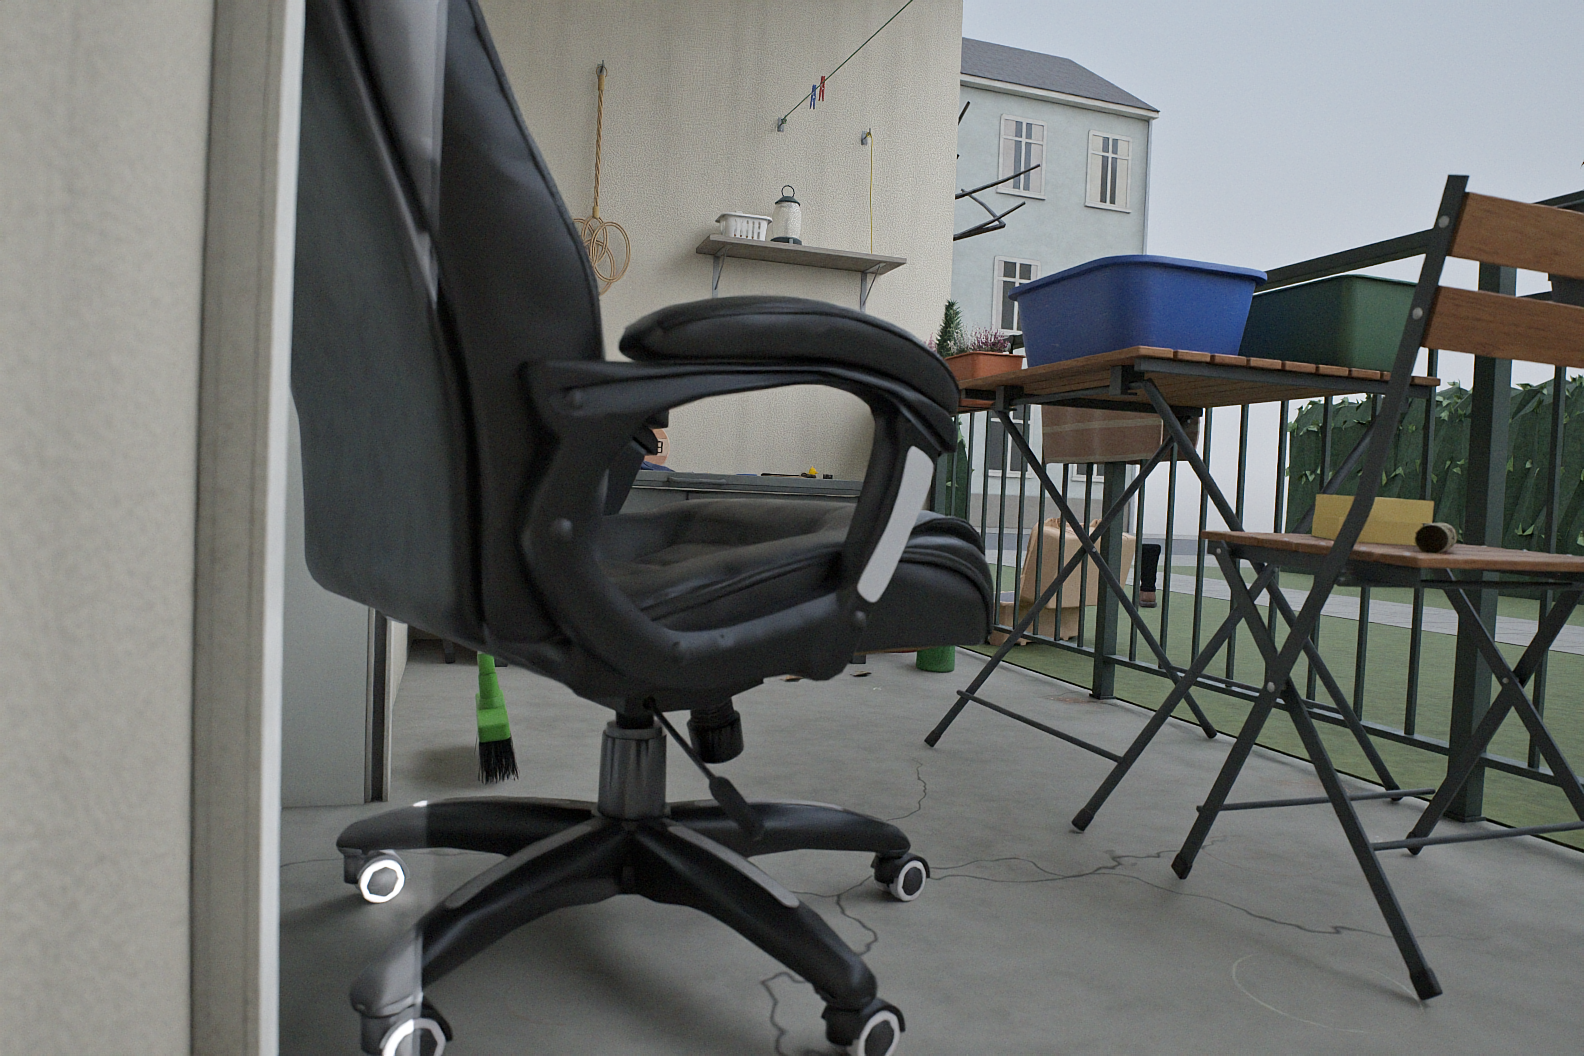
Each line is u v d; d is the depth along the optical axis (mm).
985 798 1712
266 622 522
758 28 3388
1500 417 1649
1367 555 1128
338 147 731
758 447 3455
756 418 3448
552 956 1064
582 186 3239
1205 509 2323
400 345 766
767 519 1162
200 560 509
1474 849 1527
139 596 423
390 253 734
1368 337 1648
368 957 1038
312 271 876
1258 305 1813
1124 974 1076
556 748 1917
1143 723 2368
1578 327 1075
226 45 502
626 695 822
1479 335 1049
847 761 1917
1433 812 1461
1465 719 1672
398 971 825
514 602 756
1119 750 2092
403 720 2080
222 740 516
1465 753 1416
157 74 417
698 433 3390
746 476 2909
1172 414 1586
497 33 3138
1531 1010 1015
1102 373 1727
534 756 1852
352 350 858
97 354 364
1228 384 1801
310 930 1093
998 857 1426
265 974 539
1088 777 1871
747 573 884
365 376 850
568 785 1682
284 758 1495
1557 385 1555
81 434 351
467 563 752
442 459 755
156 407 438
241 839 521
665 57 3299
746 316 811
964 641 1065
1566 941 1190
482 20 723
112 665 391
